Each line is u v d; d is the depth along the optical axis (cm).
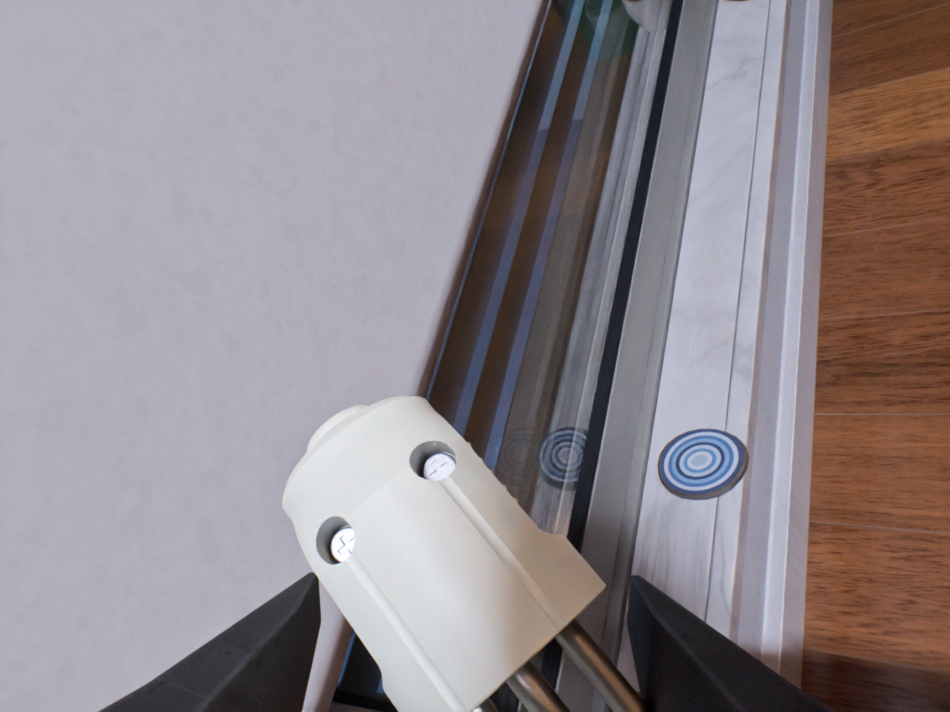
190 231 18.2
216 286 18.8
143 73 17.3
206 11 18.9
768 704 8.0
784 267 95.5
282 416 20.4
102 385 16.2
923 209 107.5
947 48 119.6
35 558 14.9
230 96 19.4
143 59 17.4
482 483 10.7
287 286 20.8
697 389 71.7
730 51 94.3
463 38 29.0
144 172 17.3
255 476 19.6
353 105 23.5
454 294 27.7
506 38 31.9
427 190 26.6
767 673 8.7
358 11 23.9
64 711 15.2
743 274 75.6
